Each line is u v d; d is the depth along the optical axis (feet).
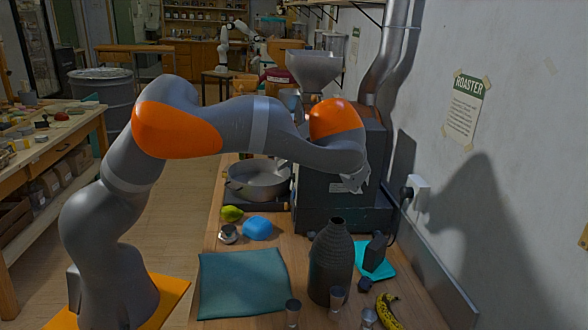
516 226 2.266
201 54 23.319
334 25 7.326
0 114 8.008
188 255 7.650
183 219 8.923
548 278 2.024
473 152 2.714
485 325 2.552
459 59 2.910
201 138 2.252
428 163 3.405
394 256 3.771
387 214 4.019
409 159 3.816
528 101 2.180
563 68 1.942
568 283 1.900
